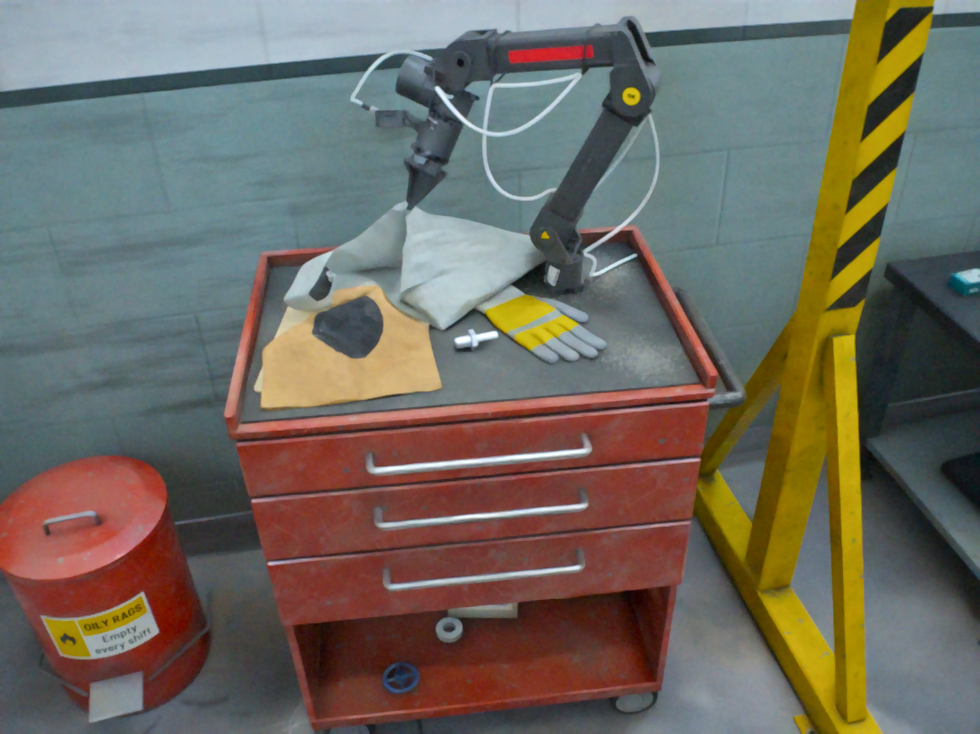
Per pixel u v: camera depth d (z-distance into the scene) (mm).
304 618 1394
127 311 1732
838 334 1519
